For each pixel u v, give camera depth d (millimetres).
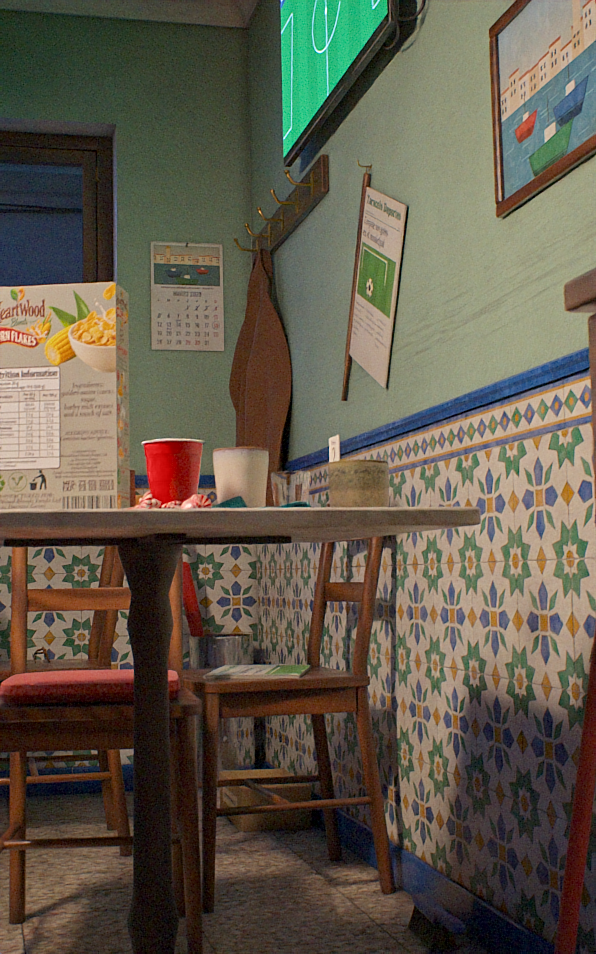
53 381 1668
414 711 2587
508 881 2124
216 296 4116
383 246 2763
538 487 2015
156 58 4156
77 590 2495
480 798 2243
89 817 3478
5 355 1681
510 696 2118
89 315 1669
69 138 4187
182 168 4139
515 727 2098
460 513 1470
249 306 3778
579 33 1870
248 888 2658
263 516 1418
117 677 2181
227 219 4155
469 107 2305
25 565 2474
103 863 2915
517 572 2093
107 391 1656
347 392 3067
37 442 1663
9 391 1675
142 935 1657
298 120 3265
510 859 2117
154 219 4101
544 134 1985
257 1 4031
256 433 3659
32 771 3043
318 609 2934
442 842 2427
